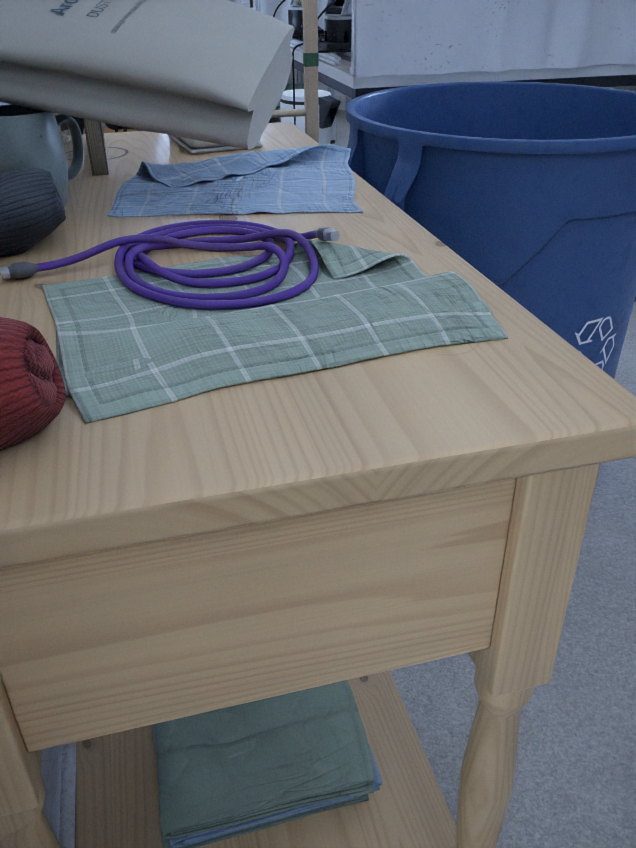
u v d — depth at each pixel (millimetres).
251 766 802
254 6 3002
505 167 1152
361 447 392
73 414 423
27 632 415
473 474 397
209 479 369
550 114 1626
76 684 445
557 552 478
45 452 391
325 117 3736
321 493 377
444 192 1210
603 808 1049
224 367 455
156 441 399
